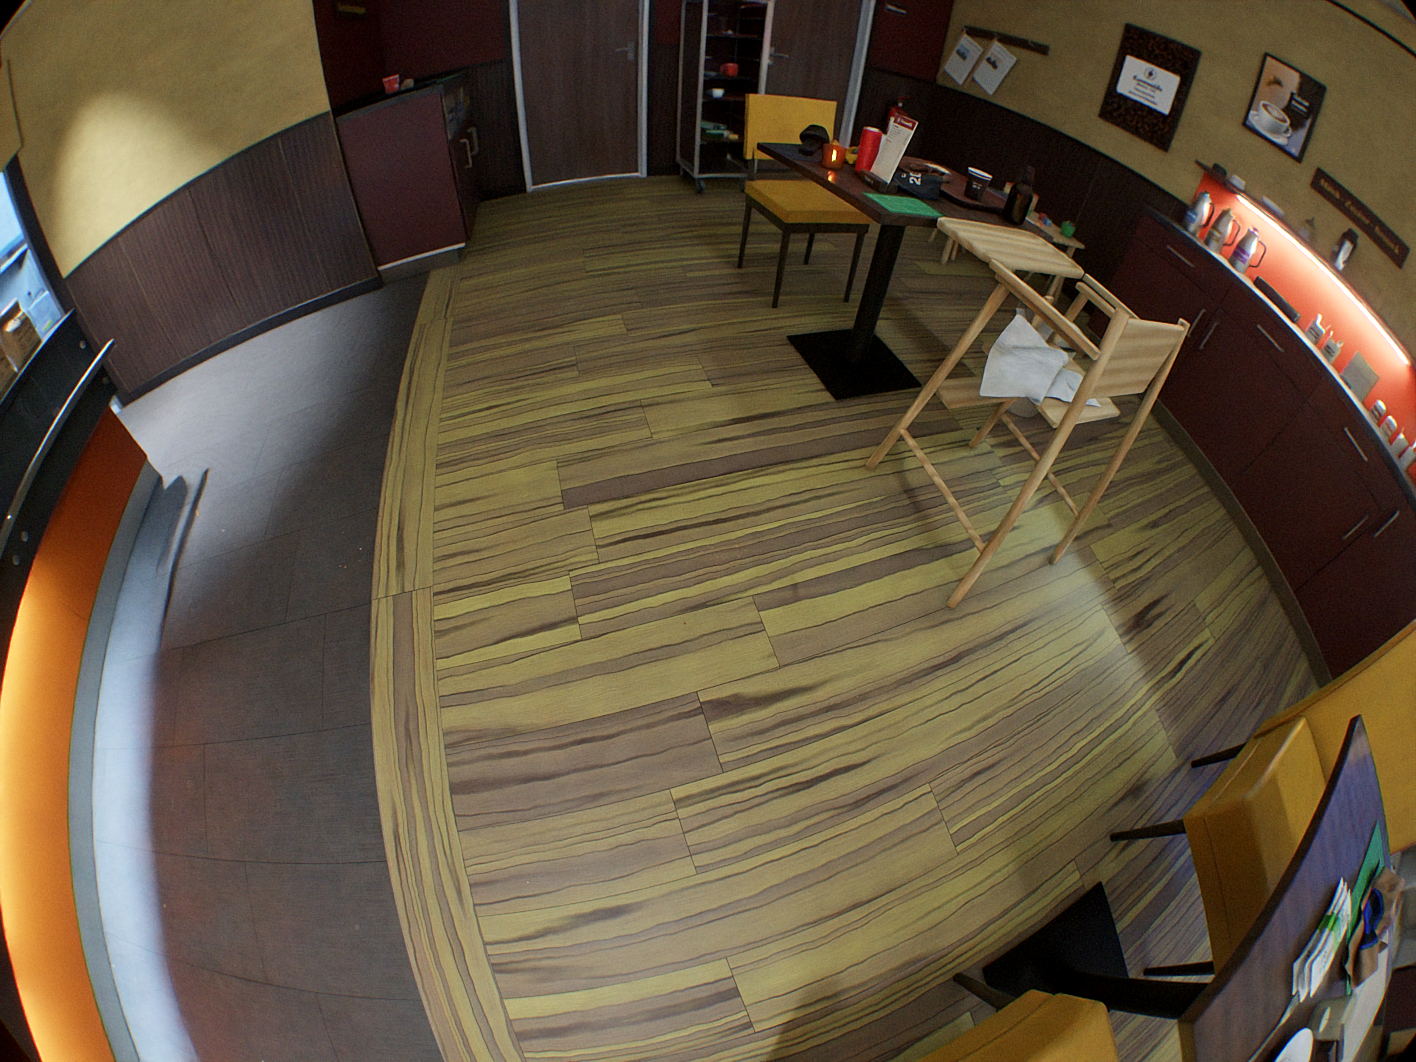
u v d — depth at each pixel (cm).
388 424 149.5
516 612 114.6
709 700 105.9
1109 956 63.7
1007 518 98.0
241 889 61.3
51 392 55.2
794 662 112.1
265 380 165.8
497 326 184.0
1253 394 124.6
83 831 42.4
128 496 107.6
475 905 74.9
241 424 148.9
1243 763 61.9
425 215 191.1
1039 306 75.9
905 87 280.7
